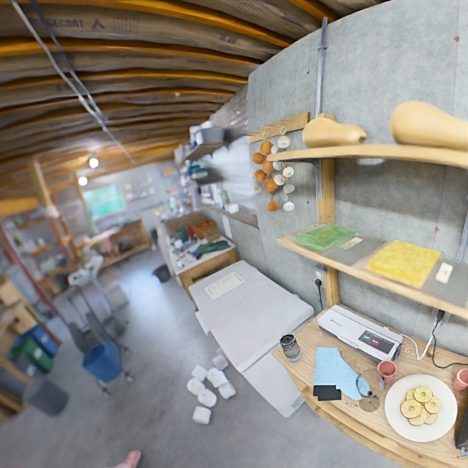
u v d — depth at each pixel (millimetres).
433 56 356
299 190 840
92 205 1565
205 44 332
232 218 1451
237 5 222
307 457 835
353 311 974
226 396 1024
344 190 713
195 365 1201
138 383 783
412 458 619
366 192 670
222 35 332
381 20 343
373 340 730
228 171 1421
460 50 316
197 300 927
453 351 771
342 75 499
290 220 967
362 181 658
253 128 840
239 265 1346
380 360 697
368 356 728
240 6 231
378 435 724
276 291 1125
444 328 744
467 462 365
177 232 1551
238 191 1421
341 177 694
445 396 577
